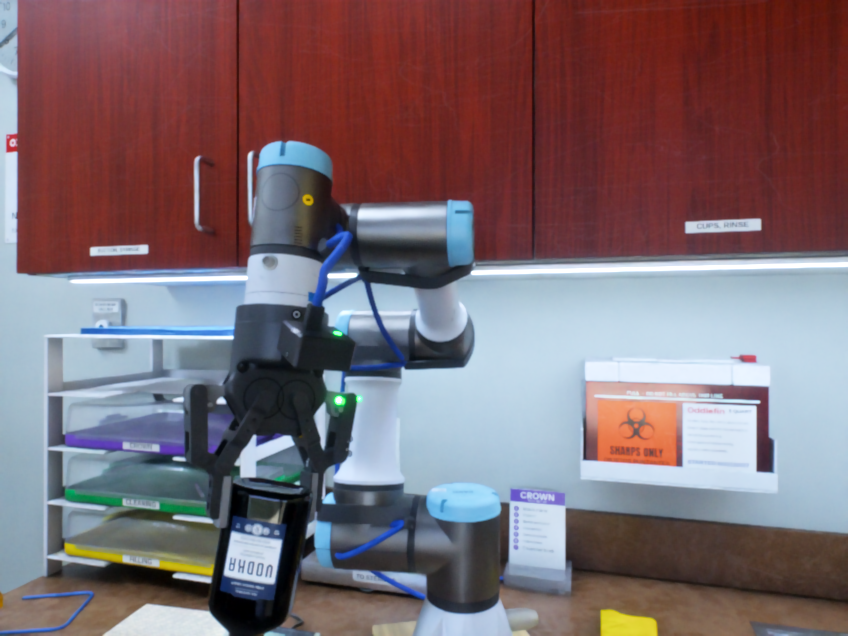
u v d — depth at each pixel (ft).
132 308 4.015
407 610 2.680
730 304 2.957
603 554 3.080
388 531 2.099
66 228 2.802
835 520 2.823
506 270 2.328
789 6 1.934
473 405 3.332
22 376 4.295
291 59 2.460
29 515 4.271
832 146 1.897
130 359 4.018
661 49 2.046
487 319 3.311
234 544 1.349
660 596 2.817
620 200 2.083
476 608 2.085
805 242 1.918
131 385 3.370
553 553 2.970
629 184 2.074
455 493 2.206
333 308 3.584
